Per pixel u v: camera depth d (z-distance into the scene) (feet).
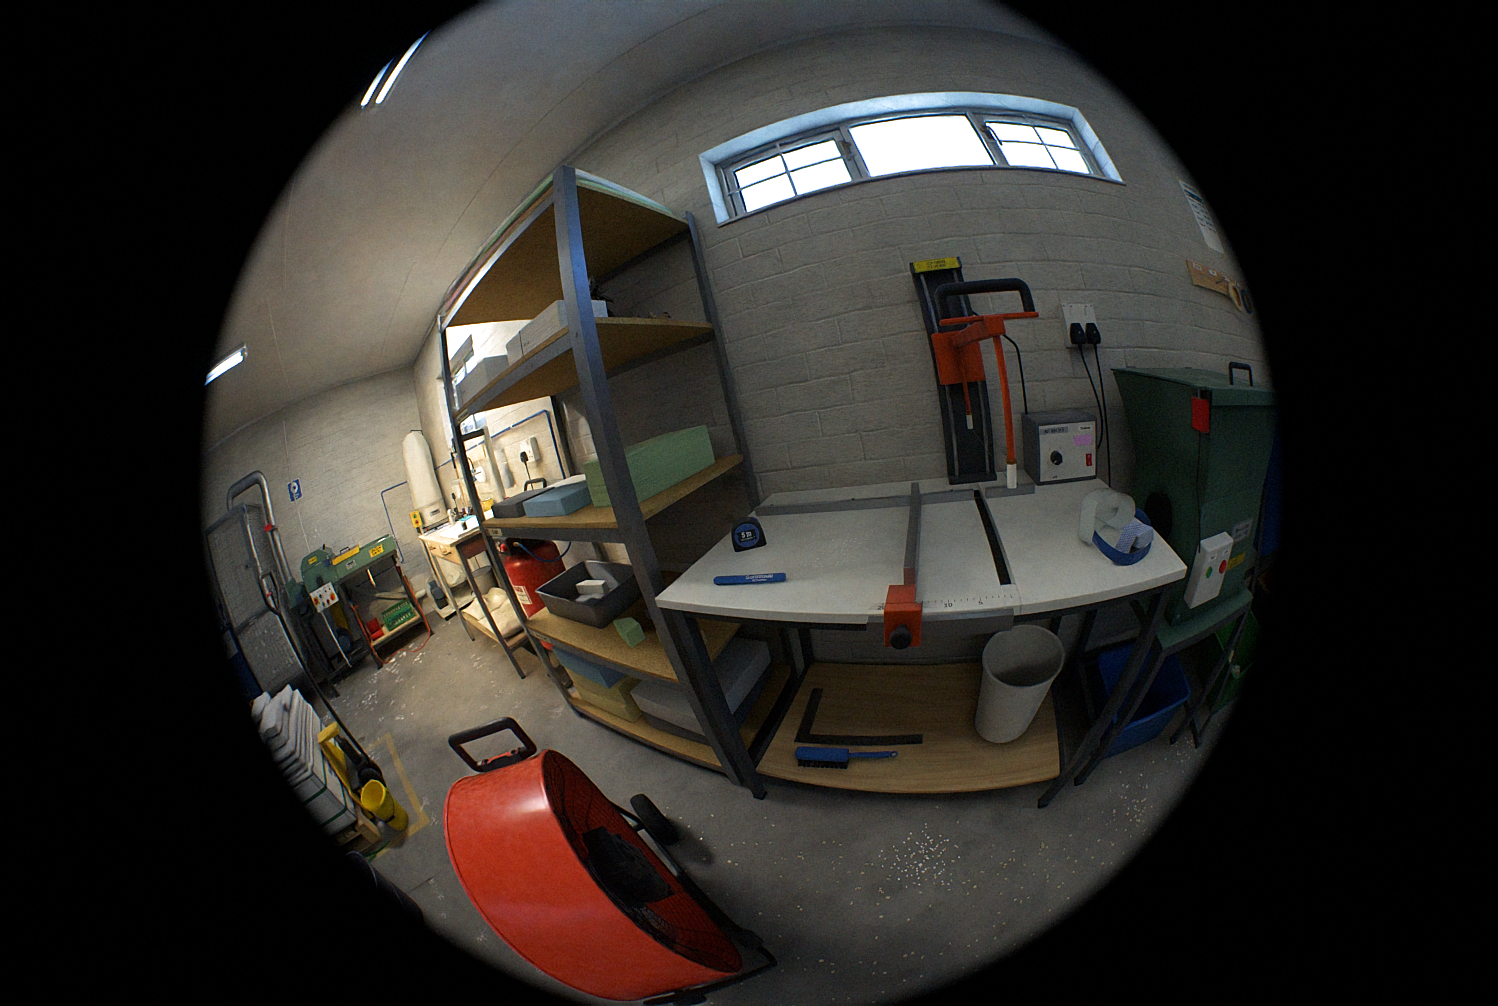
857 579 1.932
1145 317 1.508
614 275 3.927
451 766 2.987
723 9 1.197
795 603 1.868
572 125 2.925
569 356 2.887
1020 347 2.437
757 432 3.875
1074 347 2.138
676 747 3.456
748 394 3.787
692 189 3.244
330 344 3.984
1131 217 1.095
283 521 3.728
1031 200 1.798
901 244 2.631
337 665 4.648
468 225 4.144
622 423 4.670
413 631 7.510
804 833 2.324
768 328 3.469
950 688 3.096
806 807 2.656
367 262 2.911
